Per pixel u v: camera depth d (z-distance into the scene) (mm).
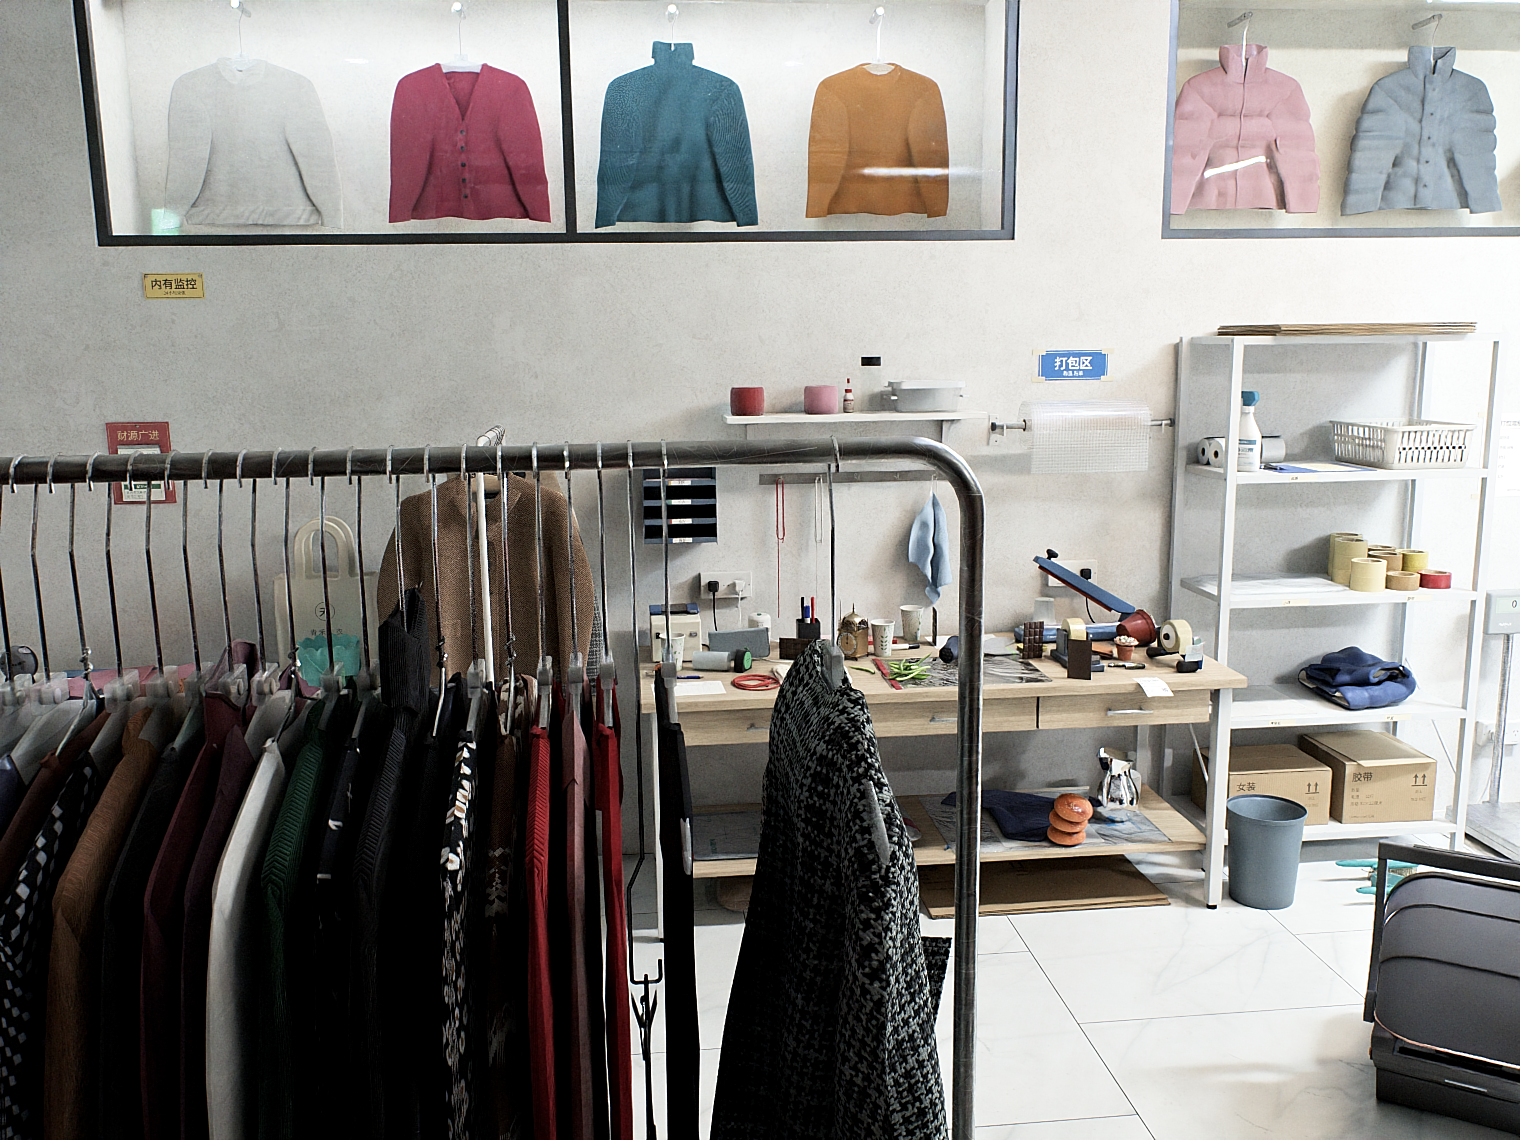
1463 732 4276
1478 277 4432
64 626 4147
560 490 3988
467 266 4079
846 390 4195
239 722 904
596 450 898
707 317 4185
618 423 4216
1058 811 3957
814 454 919
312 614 4073
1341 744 4497
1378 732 4634
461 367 4133
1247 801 4132
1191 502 4469
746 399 4091
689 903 821
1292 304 4381
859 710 880
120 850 800
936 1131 877
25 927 729
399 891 835
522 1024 866
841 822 870
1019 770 4579
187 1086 719
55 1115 709
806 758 897
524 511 3581
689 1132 814
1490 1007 2676
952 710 3773
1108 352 4341
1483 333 4029
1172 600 4472
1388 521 4557
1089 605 4497
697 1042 810
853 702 888
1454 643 4668
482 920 869
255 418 4094
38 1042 736
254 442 4107
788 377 4247
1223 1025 3327
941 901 4038
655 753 3711
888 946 812
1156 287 4322
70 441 4049
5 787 813
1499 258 4428
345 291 4055
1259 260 4342
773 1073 1069
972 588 951
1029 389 4338
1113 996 3480
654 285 4150
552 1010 754
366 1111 711
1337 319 4407
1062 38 4145
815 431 4288
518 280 4103
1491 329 4470
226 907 718
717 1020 3386
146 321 4009
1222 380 4403
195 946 734
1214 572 4523
